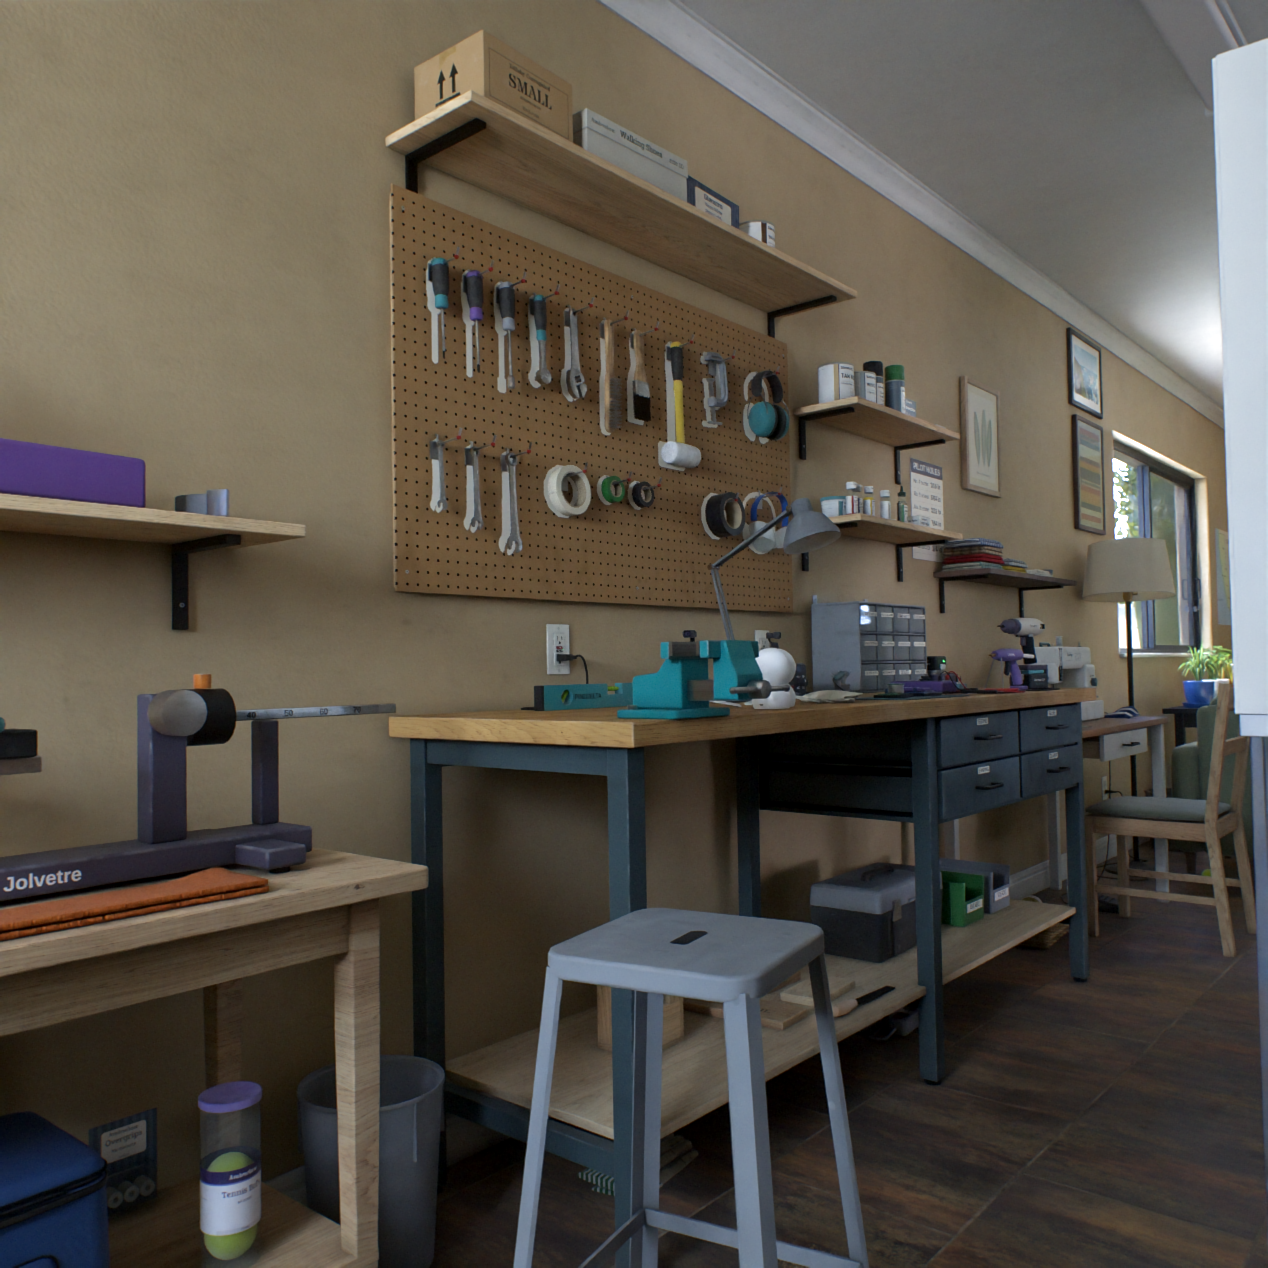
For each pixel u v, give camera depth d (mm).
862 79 3133
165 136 1769
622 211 2422
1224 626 7404
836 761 2753
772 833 3065
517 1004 2298
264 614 1877
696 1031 2216
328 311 1997
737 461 2952
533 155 2152
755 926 1364
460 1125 2151
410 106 2159
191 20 1811
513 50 2071
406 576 2083
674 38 2810
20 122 1600
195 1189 1587
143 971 1201
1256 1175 2027
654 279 2739
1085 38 2947
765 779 2866
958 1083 2497
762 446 3050
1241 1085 2456
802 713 2014
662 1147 2133
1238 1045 2710
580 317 2487
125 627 1693
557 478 2362
